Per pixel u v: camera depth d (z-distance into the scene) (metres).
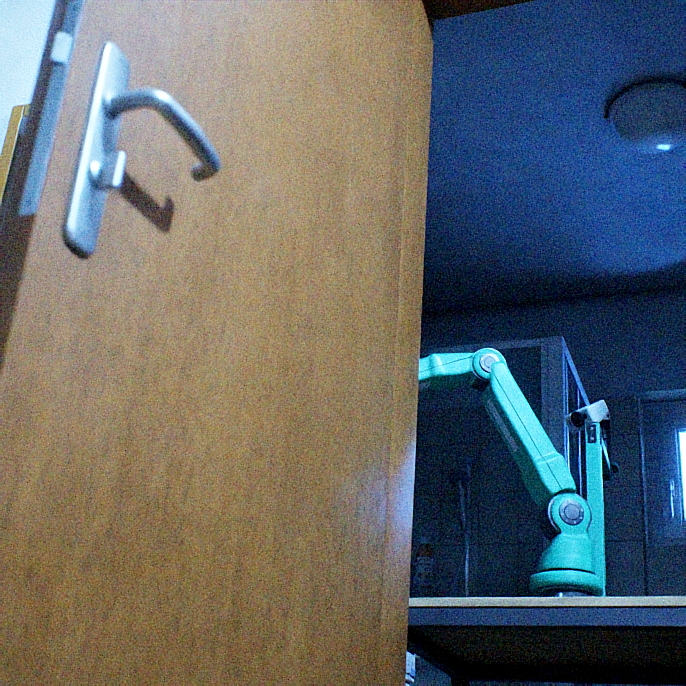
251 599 1.178
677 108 3.132
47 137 0.936
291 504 1.298
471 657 2.240
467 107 3.313
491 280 4.280
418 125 2.057
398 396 1.780
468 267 4.200
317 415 1.399
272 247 1.324
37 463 0.866
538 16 2.938
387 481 1.617
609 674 2.201
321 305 1.450
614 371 4.171
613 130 3.332
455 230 3.961
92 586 0.916
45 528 0.866
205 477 1.113
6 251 0.894
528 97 3.249
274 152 1.359
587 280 4.224
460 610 1.806
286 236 1.367
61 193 0.933
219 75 1.239
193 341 1.119
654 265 4.083
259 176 1.311
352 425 1.509
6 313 0.863
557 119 3.334
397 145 1.836
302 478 1.335
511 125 3.377
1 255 0.894
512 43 3.041
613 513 3.929
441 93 3.262
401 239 1.802
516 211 3.817
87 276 0.956
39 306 0.889
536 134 3.409
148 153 1.075
